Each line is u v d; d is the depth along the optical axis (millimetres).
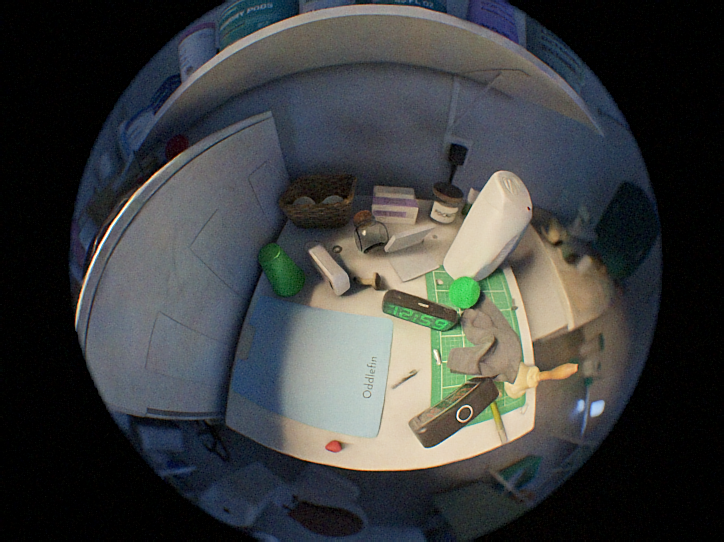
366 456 164
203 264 224
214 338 237
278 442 167
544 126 260
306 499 221
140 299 85
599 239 383
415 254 403
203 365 189
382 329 305
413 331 304
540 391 709
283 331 299
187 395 123
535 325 535
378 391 238
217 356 233
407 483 475
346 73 305
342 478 514
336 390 239
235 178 276
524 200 224
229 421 170
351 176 464
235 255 314
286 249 427
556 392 617
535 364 889
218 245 260
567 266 455
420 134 467
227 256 289
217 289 261
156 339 101
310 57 177
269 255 281
